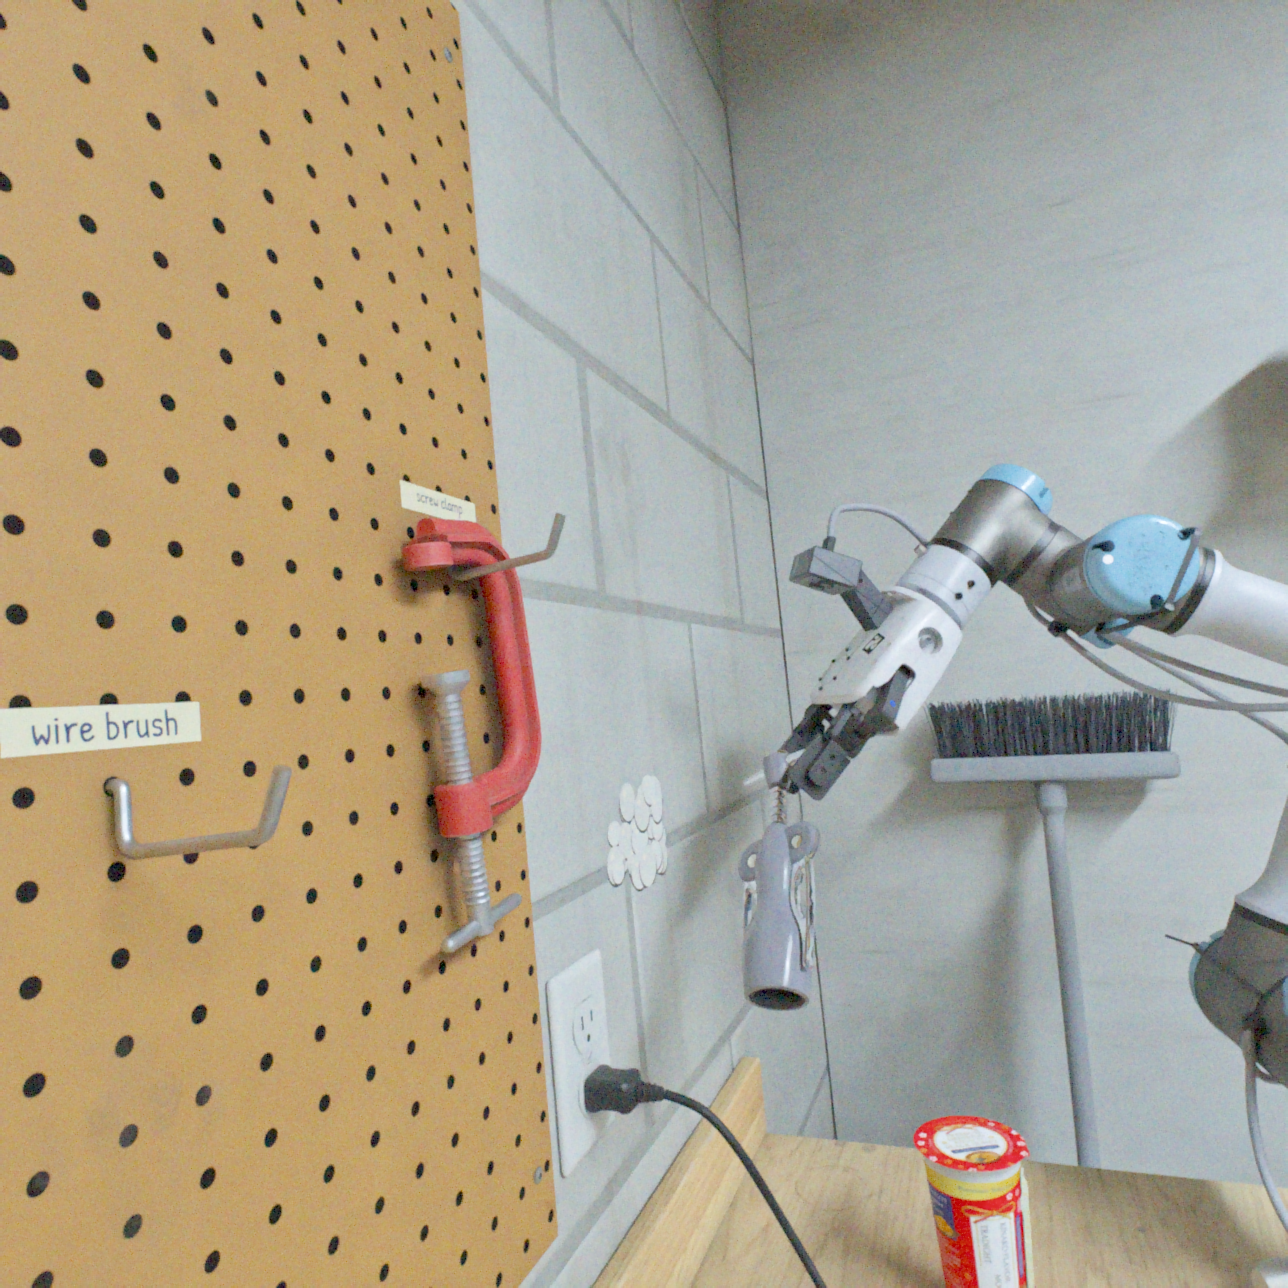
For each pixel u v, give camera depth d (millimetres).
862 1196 693
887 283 1169
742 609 1030
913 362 1152
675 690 776
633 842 650
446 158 472
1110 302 1062
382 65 426
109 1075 244
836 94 1205
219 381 309
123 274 278
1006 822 1087
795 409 1212
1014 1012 1075
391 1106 347
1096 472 1061
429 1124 367
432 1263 359
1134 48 1062
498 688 446
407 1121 355
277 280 342
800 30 1229
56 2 267
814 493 1197
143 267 285
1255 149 1009
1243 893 642
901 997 1128
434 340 440
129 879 256
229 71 331
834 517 675
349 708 351
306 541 340
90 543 257
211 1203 268
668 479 830
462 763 384
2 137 246
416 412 419
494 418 534
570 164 692
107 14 283
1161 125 1047
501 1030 424
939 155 1148
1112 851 1040
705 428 966
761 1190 500
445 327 451
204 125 316
